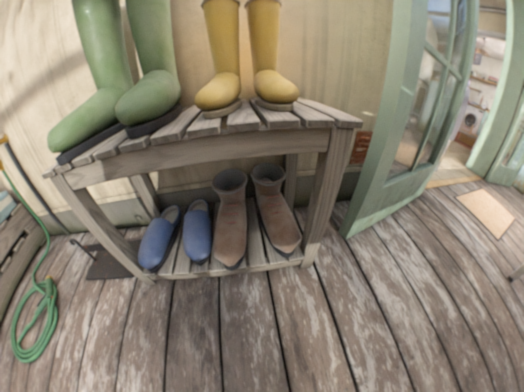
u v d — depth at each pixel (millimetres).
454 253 469
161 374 282
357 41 347
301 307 429
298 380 283
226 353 341
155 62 249
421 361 243
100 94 221
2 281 247
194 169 573
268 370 307
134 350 317
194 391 261
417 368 234
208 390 267
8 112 207
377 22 299
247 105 319
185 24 285
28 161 360
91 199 275
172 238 509
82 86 303
